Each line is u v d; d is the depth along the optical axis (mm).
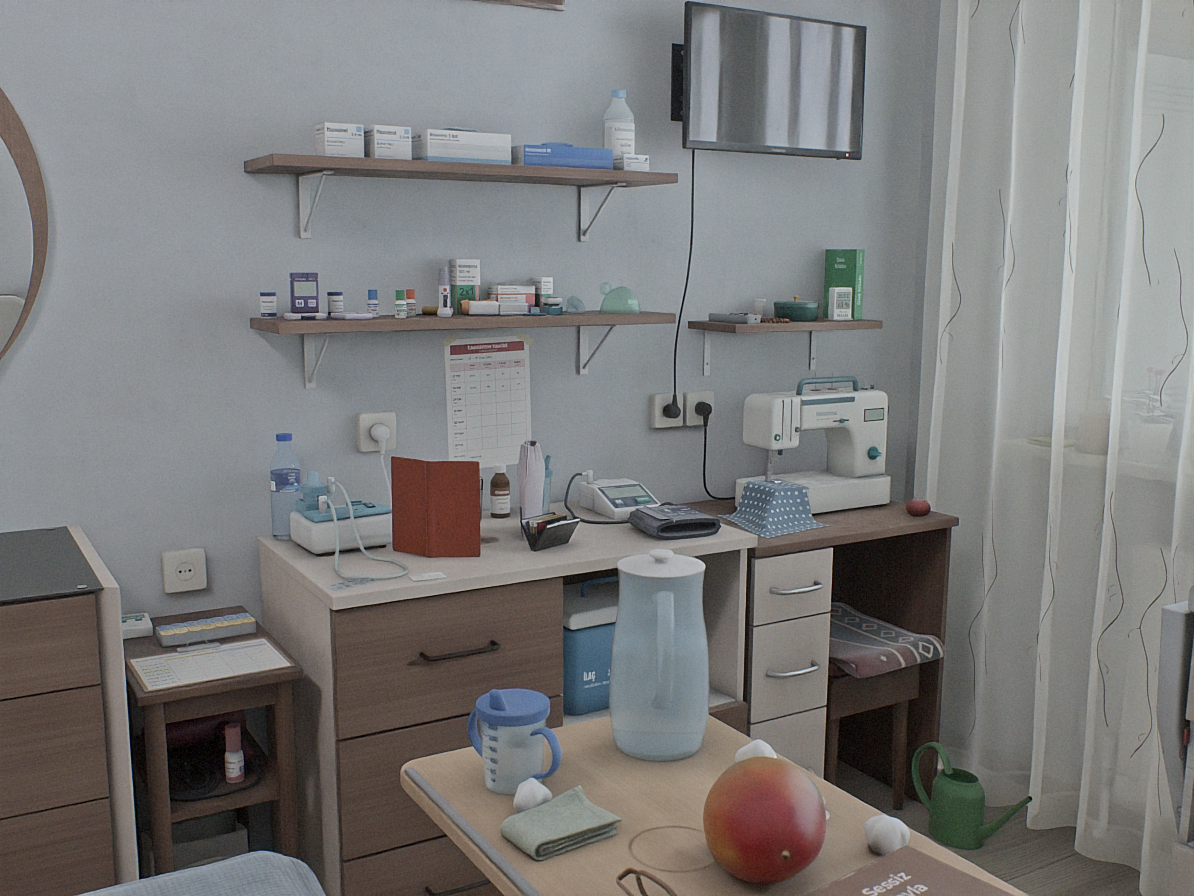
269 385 2409
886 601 3039
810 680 2655
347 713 2052
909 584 2963
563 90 2653
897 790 2938
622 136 2648
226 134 2294
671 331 2898
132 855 1902
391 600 2053
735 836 1011
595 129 2709
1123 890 2570
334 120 2398
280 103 2338
